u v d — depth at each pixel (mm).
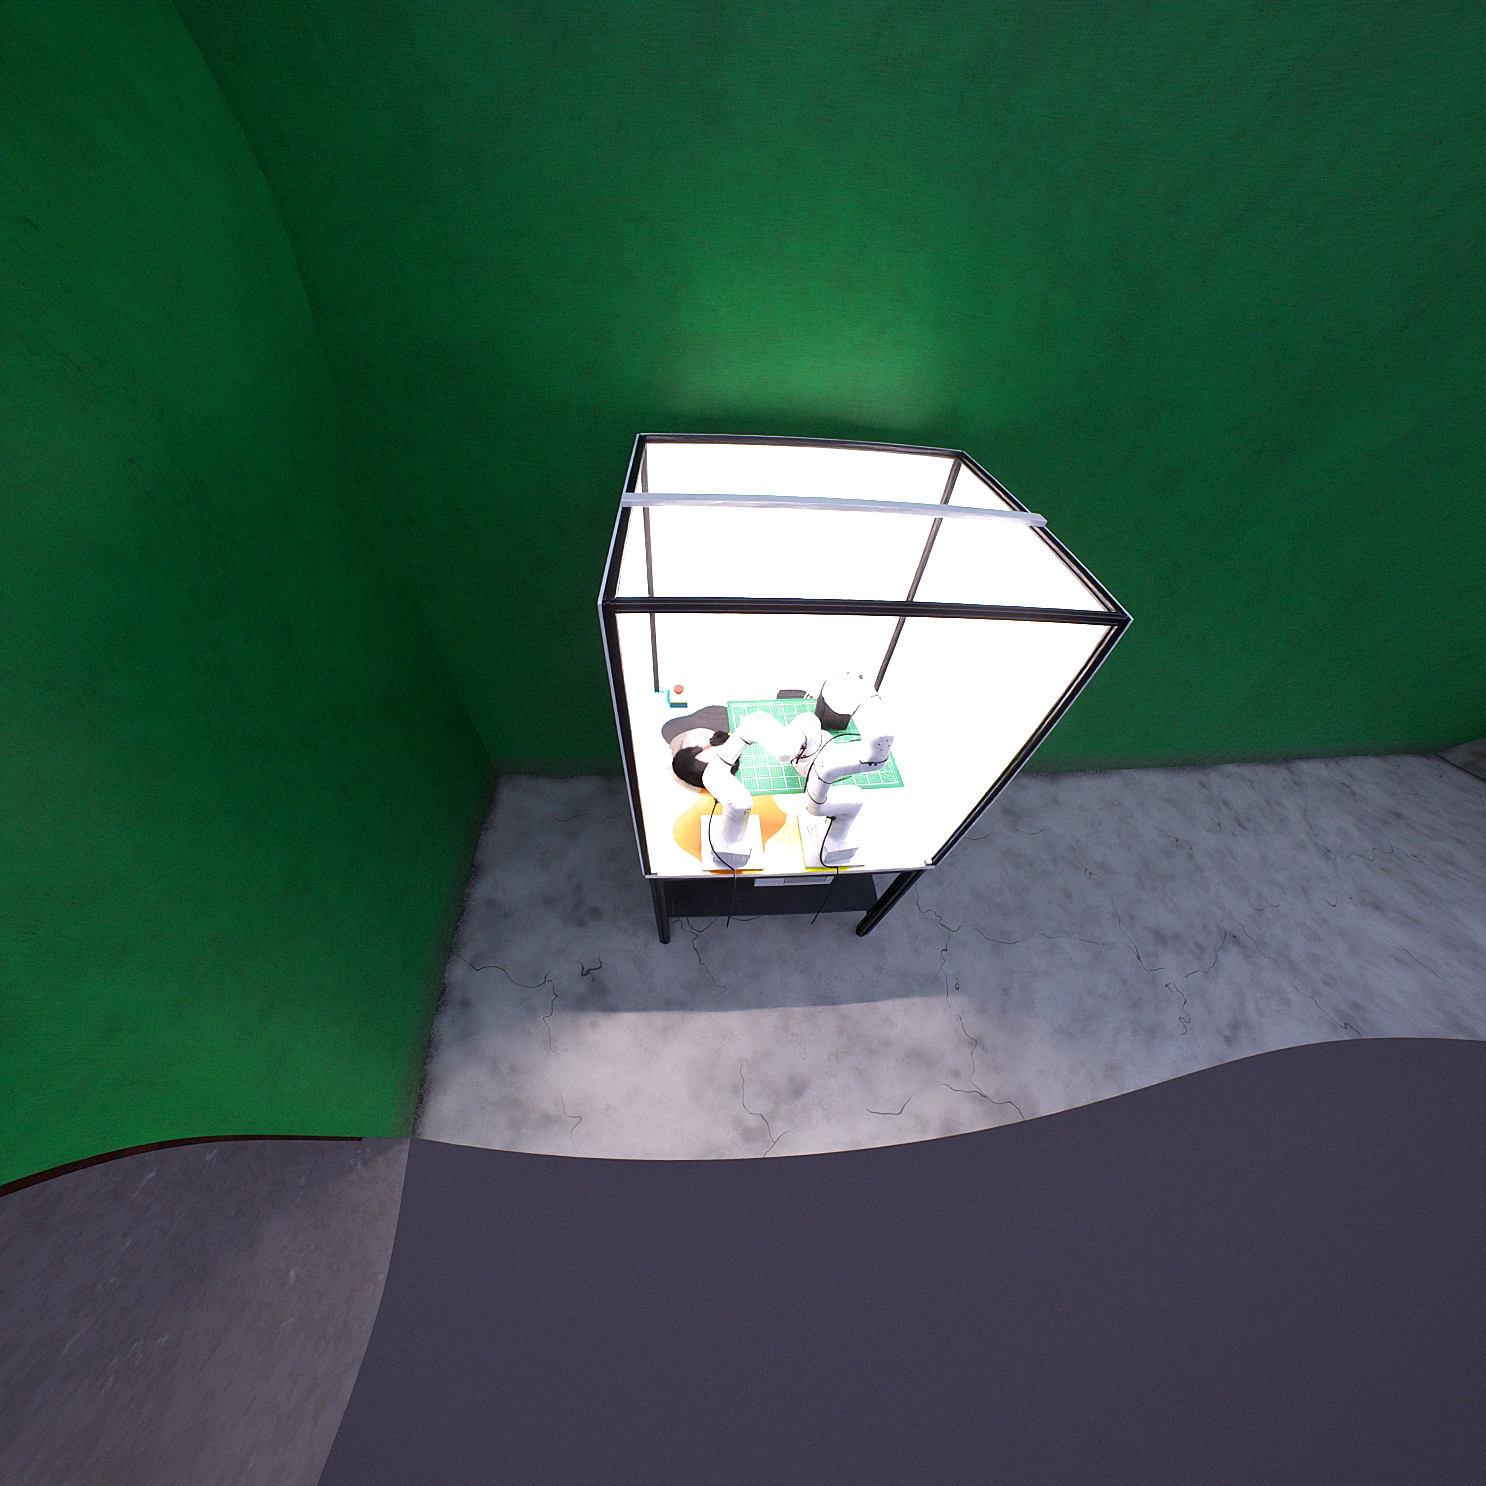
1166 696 2236
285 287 922
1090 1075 1639
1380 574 1619
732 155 865
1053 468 1413
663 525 1482
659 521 1471
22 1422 1018
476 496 1479
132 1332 1071
